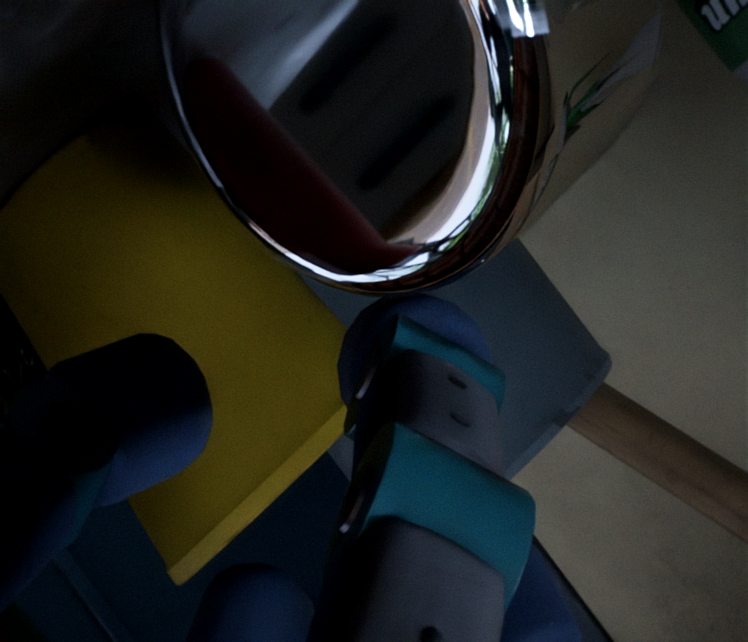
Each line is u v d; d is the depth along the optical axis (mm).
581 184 654
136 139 371
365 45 262
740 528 488
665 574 722
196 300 358
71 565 1732
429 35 254
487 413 147
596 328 683
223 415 353
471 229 266
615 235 654
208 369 355
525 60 249
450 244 269
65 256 360
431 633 118
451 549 124
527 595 186
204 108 288
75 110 351
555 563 766
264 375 356
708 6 470
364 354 165
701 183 617
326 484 2014
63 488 166
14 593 160
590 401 509
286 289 372
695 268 637
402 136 265
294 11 267
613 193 646
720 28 471
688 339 655
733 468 493
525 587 186
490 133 255
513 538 128
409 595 120
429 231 270
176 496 358
